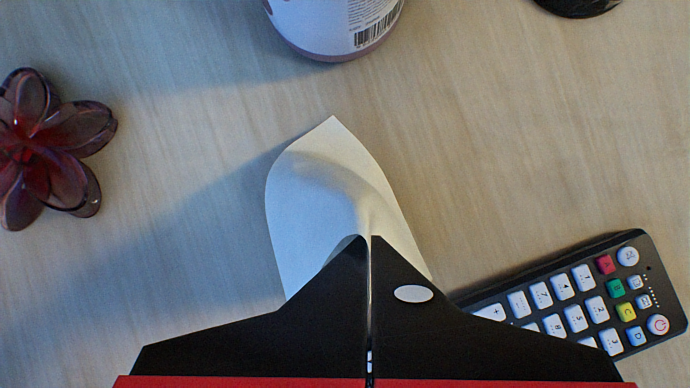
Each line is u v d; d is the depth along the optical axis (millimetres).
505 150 243
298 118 247
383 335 85
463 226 242
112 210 248
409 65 247
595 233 239
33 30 255
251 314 242
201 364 80
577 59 245
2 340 245
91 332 244
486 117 244
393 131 246
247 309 243
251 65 250
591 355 79
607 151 242
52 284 246
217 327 89
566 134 243
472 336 84
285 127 247
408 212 243
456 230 242
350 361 79
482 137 244
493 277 240
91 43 253
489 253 240
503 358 79
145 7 254
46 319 245
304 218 160
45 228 248
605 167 241
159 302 244
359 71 248
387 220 151
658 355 235
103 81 252
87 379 243
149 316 244
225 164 247
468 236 241
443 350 81
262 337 85
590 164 241
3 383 244
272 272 243
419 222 242
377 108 246
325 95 248
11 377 244
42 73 253
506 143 243
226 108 249
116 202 248
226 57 251
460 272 240
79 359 244
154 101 250
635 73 243
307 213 158
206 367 79
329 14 185
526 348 81
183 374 78
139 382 74
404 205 243
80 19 254
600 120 243
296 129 247
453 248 241
